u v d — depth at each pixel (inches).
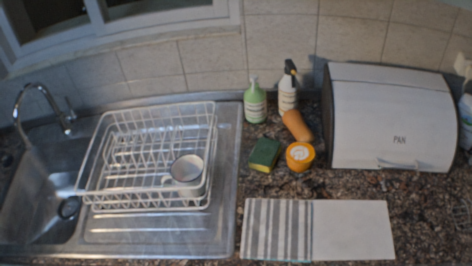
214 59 37.57
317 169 37.80
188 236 34.52
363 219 35.00
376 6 30.34
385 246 33.65
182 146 39.79
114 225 35.20
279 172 37.64
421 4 29.18
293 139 39.76
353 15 31.75
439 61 36.11
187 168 35.61
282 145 39.35
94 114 43.16
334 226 34.67
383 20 31.99
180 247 33.71
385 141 34.71
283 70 39.40
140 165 38.71
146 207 34.50
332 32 34.07
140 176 37.99
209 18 34.26
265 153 37.24
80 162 45.39
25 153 40.73
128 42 34.38
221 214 35.33
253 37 34.89
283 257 33.14
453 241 33.81
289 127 39.05
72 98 40.48
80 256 33.29
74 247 33.79
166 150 39.56
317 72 39.58
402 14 30.83
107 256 33.27
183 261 33.16
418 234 34.21
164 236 34.55
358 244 33.78
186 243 34.03
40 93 38.39
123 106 42.49
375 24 32.55
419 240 33.91
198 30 34.52
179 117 41.72
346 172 37.62
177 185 33.80
